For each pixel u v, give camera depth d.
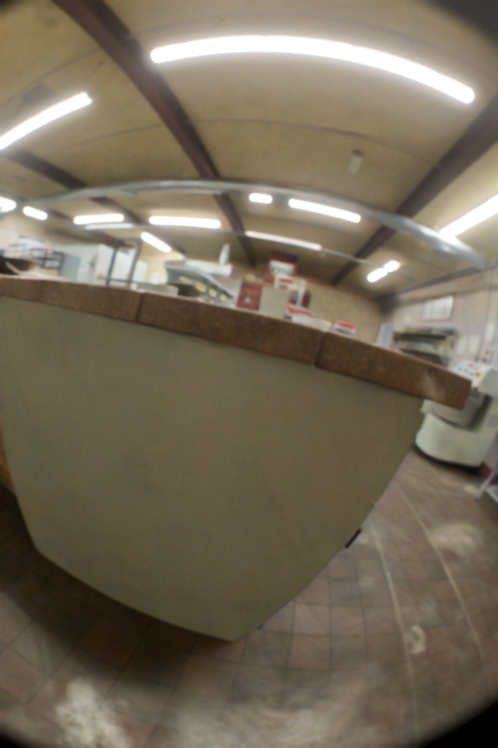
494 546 0.691
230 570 0.360
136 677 0.251
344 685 0.219
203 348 0.298
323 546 0.308
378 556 0.846
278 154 1.951
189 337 0.300
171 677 0.276
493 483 1.496
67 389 0.366
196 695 0.222
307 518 0.306
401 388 0.223
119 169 2.664
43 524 0.502
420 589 0.582
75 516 0.438
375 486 0.275
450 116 0.537
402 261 3.702
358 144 1.386
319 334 0.236
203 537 0.355
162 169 2.659
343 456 0.280
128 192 2.586
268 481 0.309
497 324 2.006
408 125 0.873
